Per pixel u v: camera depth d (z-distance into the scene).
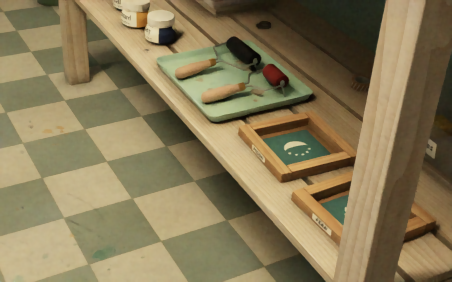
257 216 1.667
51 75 2.176
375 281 1.003
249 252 1.564
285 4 1.965
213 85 1.560
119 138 1.910
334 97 1.562
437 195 1.277
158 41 1.708
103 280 1.473
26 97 2.061
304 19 1.888
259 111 1.474
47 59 2.260
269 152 1.325
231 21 1.855
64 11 2.010
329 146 1.387
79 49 2.084
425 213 1.199
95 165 1.803
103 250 1.547
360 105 1.527
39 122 1.955
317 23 1.870
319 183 1.253
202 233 1.608
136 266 1.511
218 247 1.572
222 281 1.487
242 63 1.653
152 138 1.917
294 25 1.853
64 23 2.038
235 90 1.504
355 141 1.409
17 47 2.317
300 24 1.860
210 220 1.647
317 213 1.183
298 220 1.198
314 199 1.214
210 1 1.851
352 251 0.996
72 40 2.059
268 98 1.525
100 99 2.073
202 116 1.458
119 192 1.717
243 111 1.448
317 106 1.515
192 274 1.499
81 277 1.478
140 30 1.782
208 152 1.876
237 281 1.489
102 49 2.338
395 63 0.829
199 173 1.796
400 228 0.966
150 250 1.554
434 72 0.834
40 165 1.792
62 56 2.282
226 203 1.702
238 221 1.649
